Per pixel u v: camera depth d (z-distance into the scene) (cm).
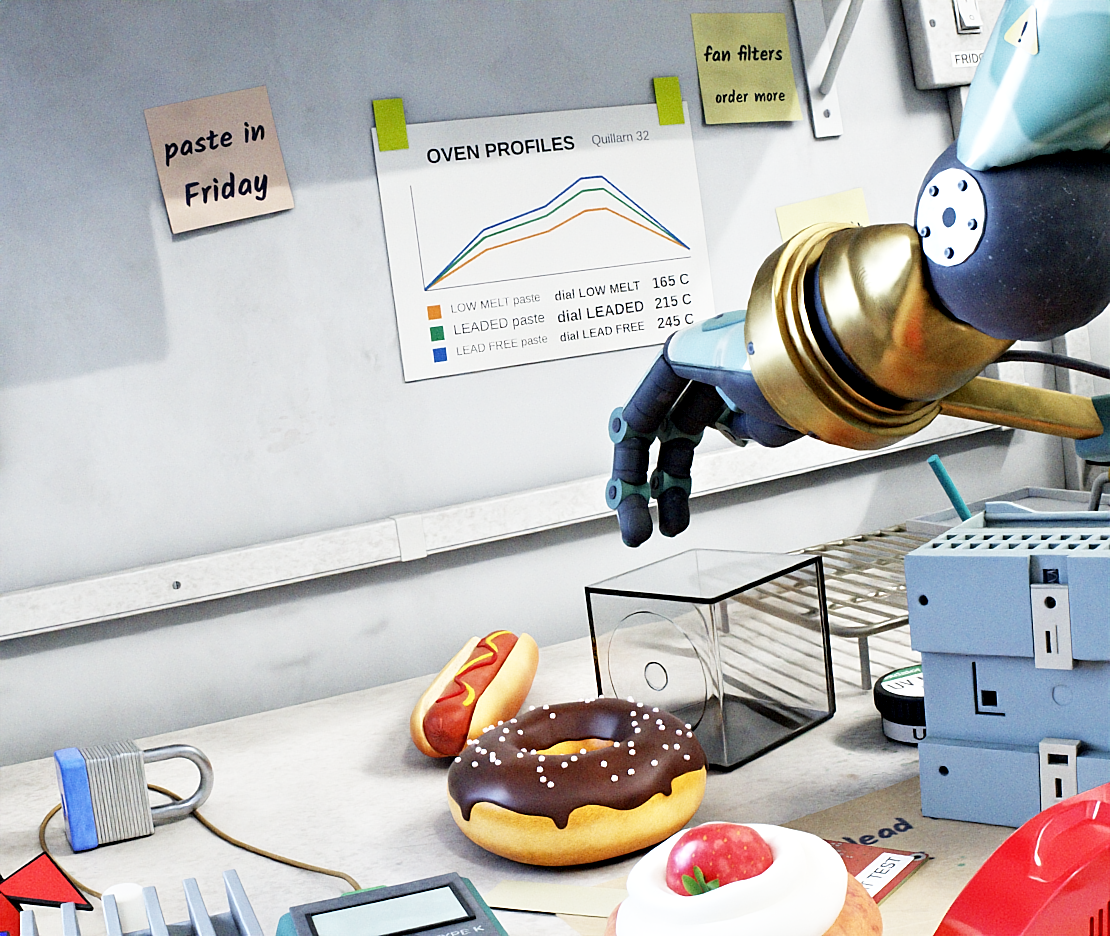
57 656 79.6
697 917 33.1
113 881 57.9
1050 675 46.1
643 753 52.1
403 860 55.7
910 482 93.8
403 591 84.6
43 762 76.7
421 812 60.8
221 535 81.7
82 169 78.8
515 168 85.2
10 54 77.5
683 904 33.4
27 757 79.3
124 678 80.6
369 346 83.5
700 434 51.6
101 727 80.3
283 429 82.4
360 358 83.4
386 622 84.4
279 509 82.5
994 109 30.9
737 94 88.9
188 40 80.0
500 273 85.2
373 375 83.6
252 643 82.4
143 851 61.0
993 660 47.7
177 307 80.5
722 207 89.1
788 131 90.2
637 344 87.7
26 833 65.3
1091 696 45.0
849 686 67.1
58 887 46.2
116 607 78.7
